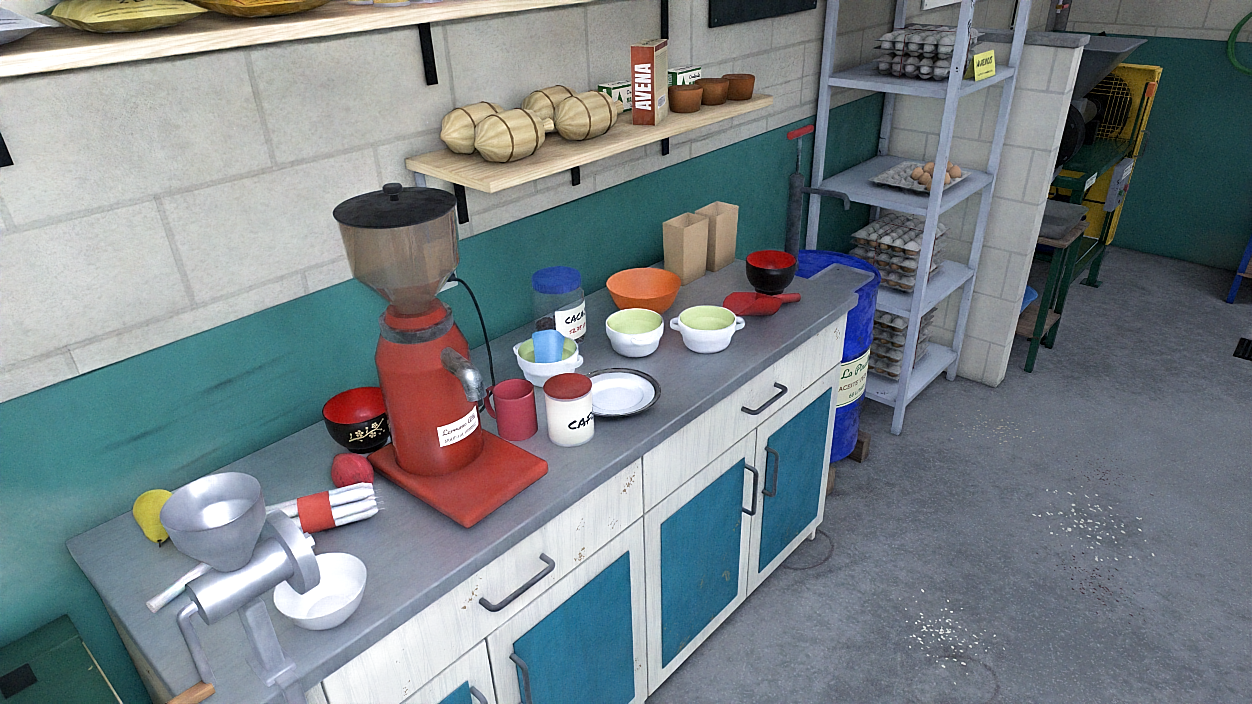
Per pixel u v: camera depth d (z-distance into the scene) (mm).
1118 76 3762
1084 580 2362
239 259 1406
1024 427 3058
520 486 1380
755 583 2239
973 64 2554
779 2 2361
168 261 1318
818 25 2589
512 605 1418
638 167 2137
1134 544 2489
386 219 1165
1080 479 2775
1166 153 4287
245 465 1500
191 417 1430
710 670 2114
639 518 1660
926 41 2533
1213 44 3977
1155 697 2010
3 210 1131
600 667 1718
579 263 2080
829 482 2701
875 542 2525
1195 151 4197
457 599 1300
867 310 2481
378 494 1414
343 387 1652
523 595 1433
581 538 1516
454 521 1325
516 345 1757
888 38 2608
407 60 1529
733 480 1921
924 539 2531
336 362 1620
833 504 2691
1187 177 4265
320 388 1611
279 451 1537
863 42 2848
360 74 1467
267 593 1212
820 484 2369
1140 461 2856
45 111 1131
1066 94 2736
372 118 1512
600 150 1619
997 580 2371
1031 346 3362
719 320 1887
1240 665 2088
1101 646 2152
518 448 1459
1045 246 3896
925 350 3280
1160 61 4149
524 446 1532
